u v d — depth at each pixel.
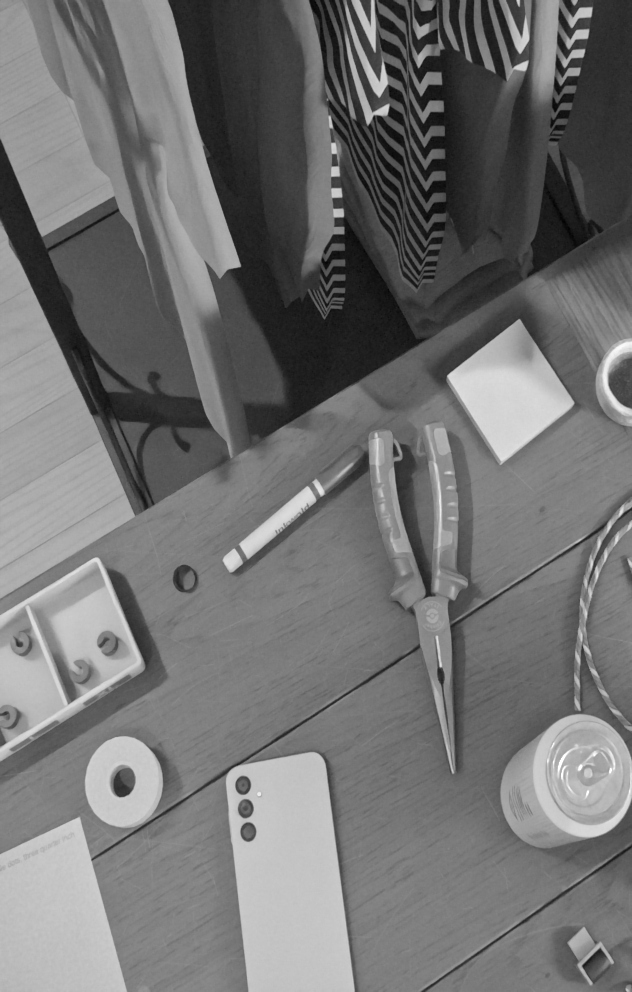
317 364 1.711
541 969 0.875
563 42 1.127
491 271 1.711
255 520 0.955
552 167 1.781
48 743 0.912
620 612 0.939
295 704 0.920
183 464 1.675
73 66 1.262
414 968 0.875
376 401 0.979
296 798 0.894
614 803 0.747
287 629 0.934
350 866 0.892
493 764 0.910
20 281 1.875
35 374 1.838
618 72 1.290
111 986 0.870
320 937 0.871
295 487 0.962
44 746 0.912
